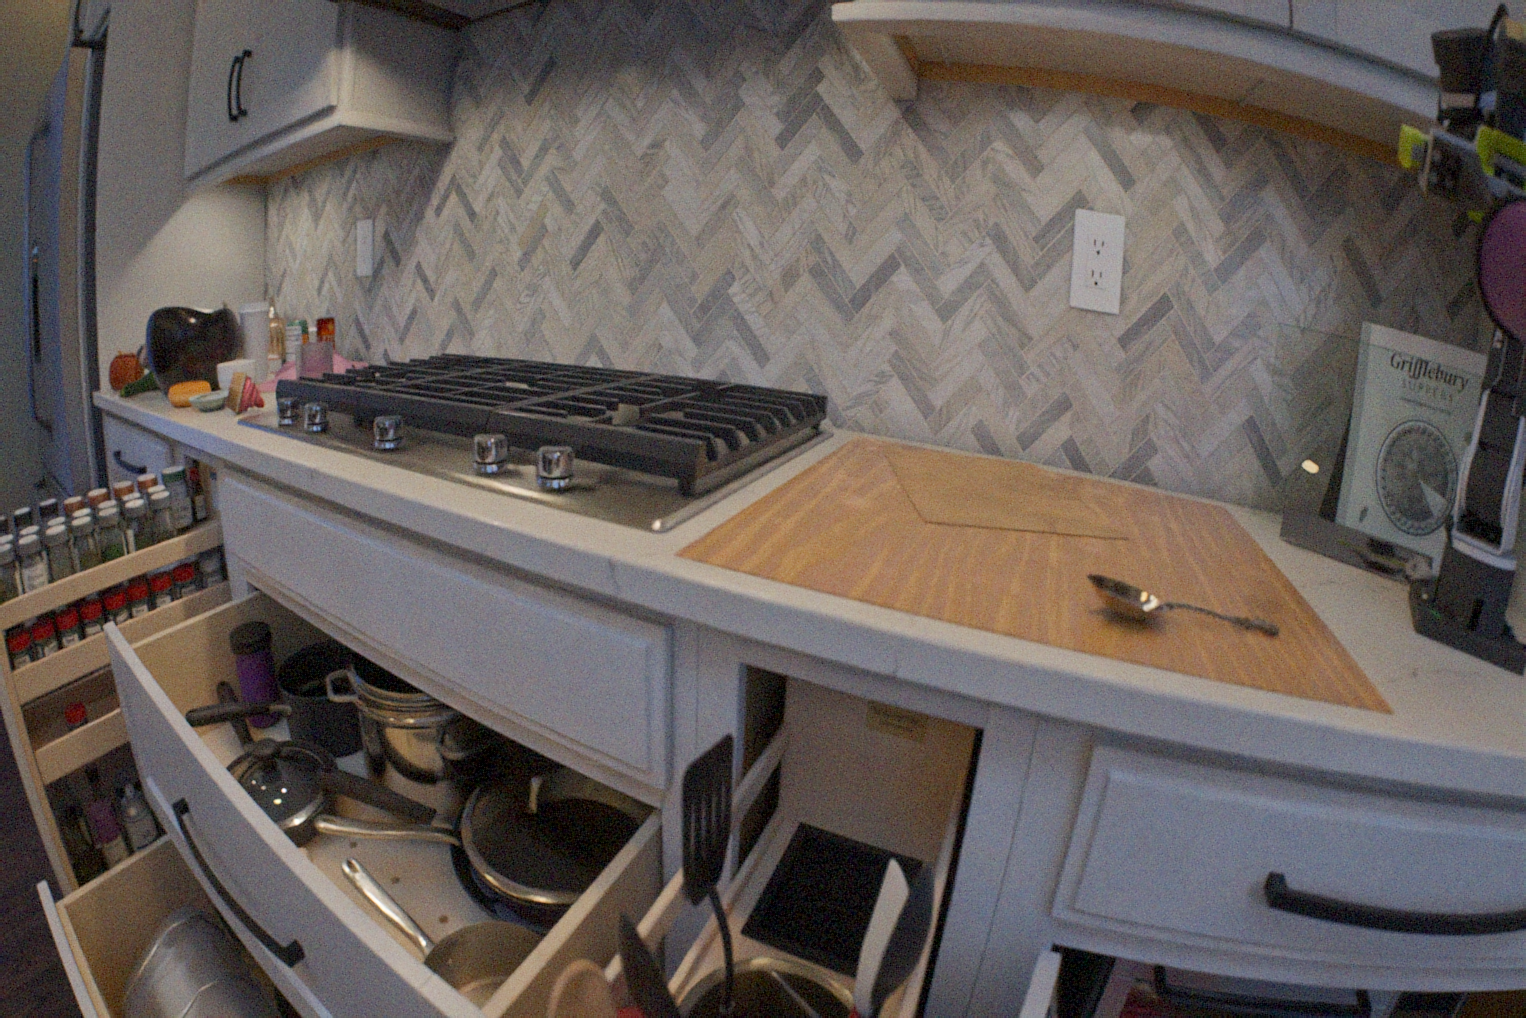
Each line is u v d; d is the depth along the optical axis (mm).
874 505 726
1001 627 467
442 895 726
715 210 1138
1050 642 448
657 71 1130
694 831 477
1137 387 916
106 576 769
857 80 998
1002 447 1019
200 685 869
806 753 677
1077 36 609
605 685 606
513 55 1249
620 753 615
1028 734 477
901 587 525
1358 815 357
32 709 715
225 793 512
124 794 860
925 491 789
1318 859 372
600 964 562
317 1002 546
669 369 1232
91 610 749
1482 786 287
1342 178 714
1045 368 970
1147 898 436
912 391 1062
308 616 874
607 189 1216
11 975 675
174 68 1316
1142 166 850
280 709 871
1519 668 368
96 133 1155
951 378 1033
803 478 808
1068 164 896
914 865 636
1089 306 921
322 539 779
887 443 1038
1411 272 686
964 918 526
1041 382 977
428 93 1281
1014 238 952
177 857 812
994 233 963
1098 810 446
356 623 775
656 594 538
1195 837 413
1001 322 985
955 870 1169
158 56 1253
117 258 1288
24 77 1365
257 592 980
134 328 1383
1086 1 601
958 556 597
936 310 1022
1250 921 401
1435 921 300
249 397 1004
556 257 1290
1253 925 401
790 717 677
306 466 736
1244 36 534
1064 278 933
